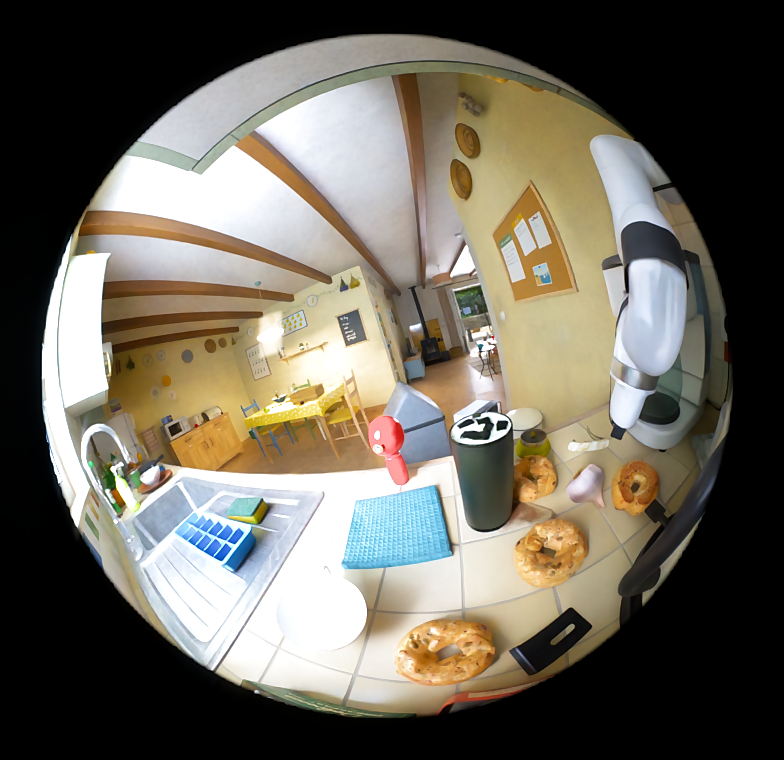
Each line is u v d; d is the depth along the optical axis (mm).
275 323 3754
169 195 416
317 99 318
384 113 524
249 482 505
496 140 477
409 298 6738
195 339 3101
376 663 60
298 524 314
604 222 282
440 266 4616
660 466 100
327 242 2131
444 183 1400
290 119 408
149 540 237
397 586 170
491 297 1729
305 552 246
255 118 55
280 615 99
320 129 564
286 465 2499
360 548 236
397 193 1494
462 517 255
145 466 693
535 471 257
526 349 1318
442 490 329
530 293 999
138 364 1773
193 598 89
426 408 1259
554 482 217
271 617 113
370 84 271
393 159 1002
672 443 94
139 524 239
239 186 760
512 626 69
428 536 232
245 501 362
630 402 129
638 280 74
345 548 237
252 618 102
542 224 607
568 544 118
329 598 146
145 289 913
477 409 327
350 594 145
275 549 249
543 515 193
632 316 95
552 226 546
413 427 1267
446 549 201
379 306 4475
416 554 206
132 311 1055
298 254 2159
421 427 1271
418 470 409
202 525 267
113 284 525
